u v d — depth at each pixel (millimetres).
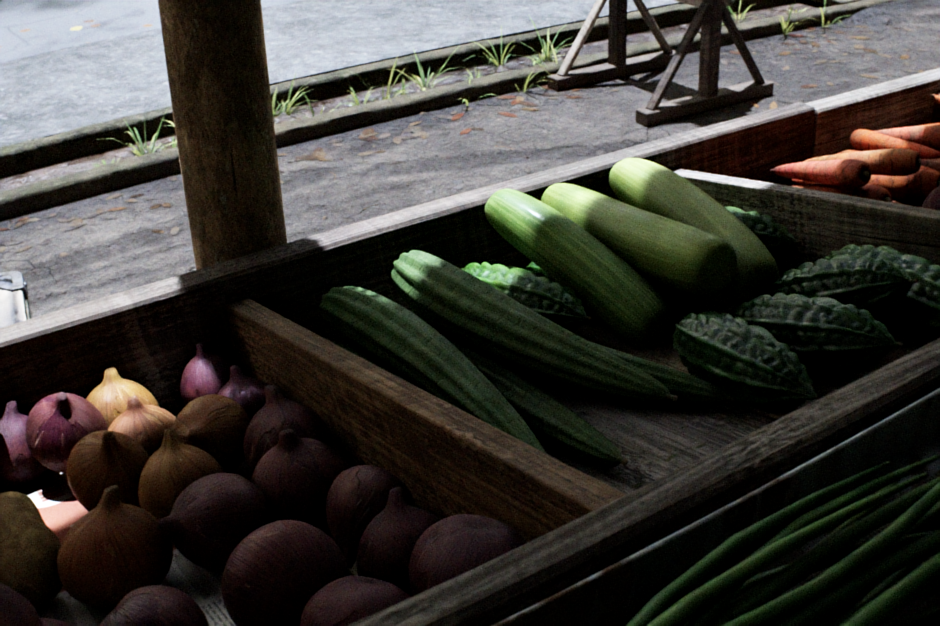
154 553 595
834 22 4695
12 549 593
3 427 762
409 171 3227
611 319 852
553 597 347
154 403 812
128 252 2807
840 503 368
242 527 599
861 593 364
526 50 4282
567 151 3332
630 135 3443
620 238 879
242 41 821
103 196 3157
